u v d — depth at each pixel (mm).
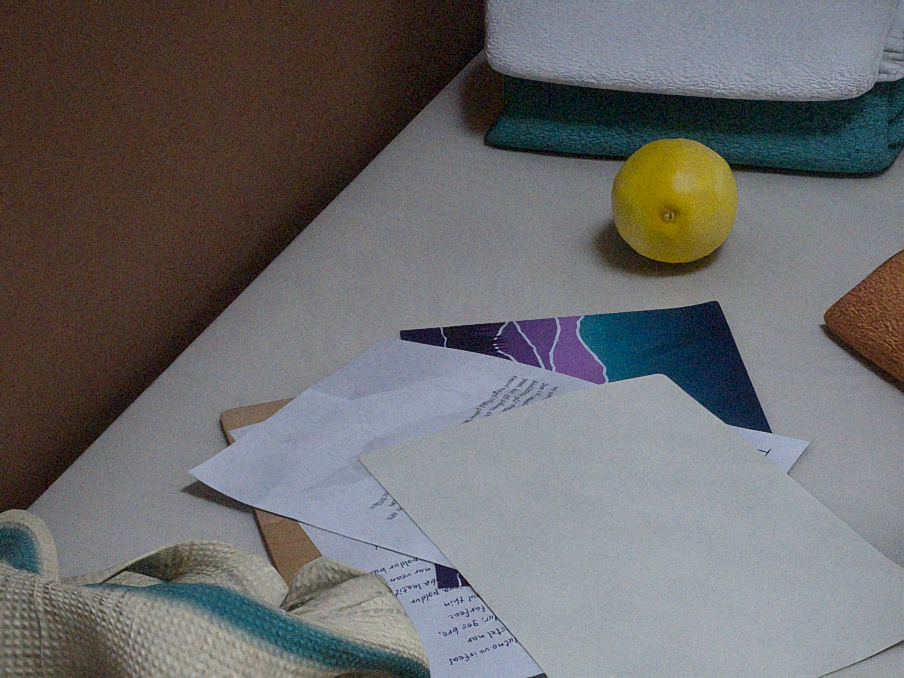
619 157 1172
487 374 966
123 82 948
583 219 1108
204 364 995
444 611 817
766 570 834
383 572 840
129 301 981
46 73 889
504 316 1023
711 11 1147
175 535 875
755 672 782
